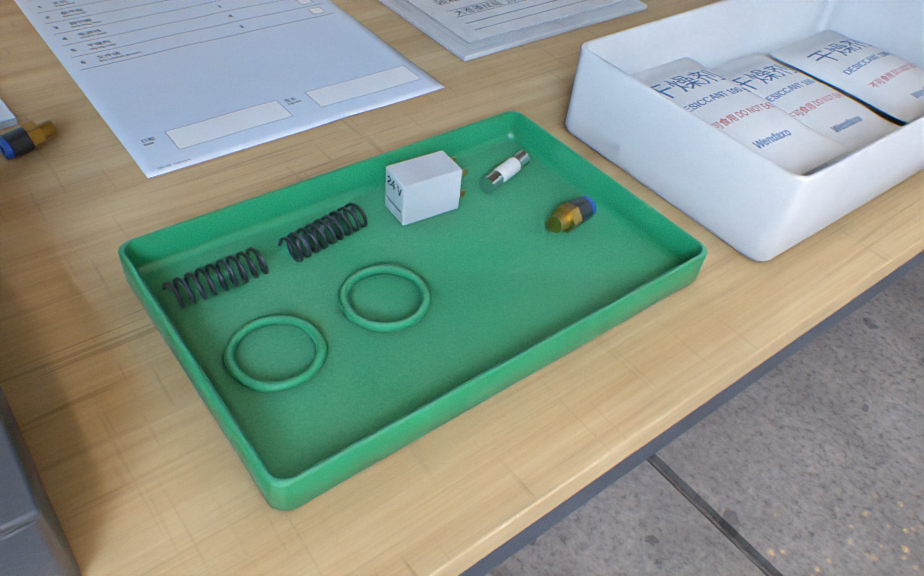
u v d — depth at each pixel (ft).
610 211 1.421
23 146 1.384
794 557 1.677
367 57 1.790
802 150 1.439
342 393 1.070
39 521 0.746
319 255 1.270
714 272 1.343
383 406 1.060
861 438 1.931
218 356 1.098
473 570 1.047
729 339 1.227
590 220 1.403
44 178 1.367
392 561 0.910
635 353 1.187
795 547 1.694
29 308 1.145
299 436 1.013
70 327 1.125
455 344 1.154
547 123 1.651
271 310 1.172
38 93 1.562
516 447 1.042
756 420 1.943
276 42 1.803
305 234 1.272
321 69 1.731
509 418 1.076
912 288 2.374
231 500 0.948
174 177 1.402
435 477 0.997
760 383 2.035
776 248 1.342
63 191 1.346
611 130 1.516
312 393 1.065
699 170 1.377
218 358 1.095
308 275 1.234
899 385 2.074
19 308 1.143
